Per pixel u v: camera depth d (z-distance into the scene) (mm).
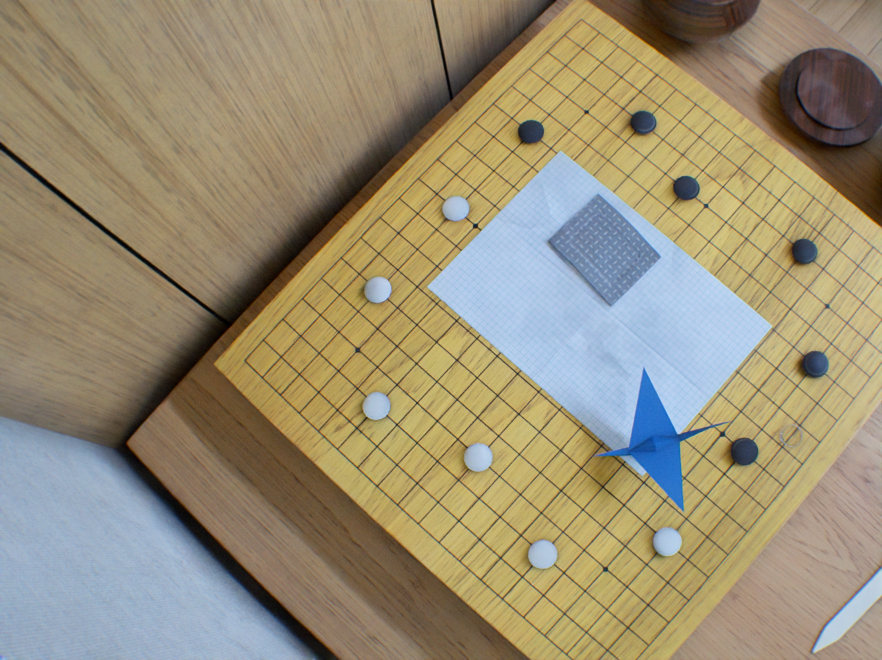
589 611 709
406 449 740
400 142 894
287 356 759
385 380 753
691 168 787
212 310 821
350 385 753
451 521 727
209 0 519
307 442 743
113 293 660
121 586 564
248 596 787
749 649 759
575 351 754
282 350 760
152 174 600
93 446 783
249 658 646
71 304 621
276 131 695
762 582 771
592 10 824
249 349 761
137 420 839
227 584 767
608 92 805
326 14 634
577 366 751
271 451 806
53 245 558
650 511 725
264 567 783
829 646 757
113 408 782
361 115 790
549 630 706
